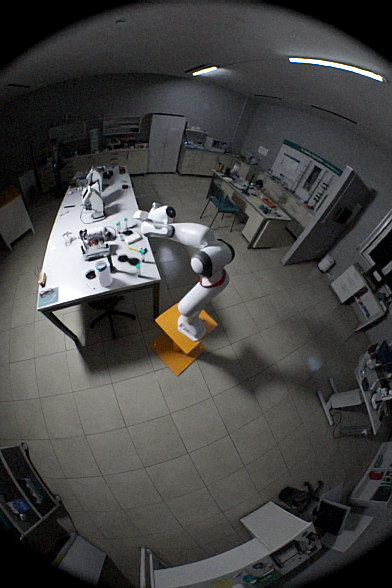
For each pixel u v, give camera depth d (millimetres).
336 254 3097
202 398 1584
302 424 1563
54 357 1393
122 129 2819
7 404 883
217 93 2523
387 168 1256
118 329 1761
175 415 1439
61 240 1287
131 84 1715
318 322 2485
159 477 1047
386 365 1648
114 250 1352
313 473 1167
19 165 1942
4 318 1343
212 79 1842
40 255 1969
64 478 727
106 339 1670
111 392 1407
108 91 1658
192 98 2572
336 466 1196
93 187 1376
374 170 1538
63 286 1070
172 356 1740
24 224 1826
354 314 2909
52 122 1616
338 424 1586
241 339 2033
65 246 1262
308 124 2204
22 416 910
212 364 1799
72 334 1450
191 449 1276
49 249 1204
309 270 3195
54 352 1419
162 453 1201
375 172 1541
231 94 2587
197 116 3143
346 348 2347
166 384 1586
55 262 1153
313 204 3197
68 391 1272
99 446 1080
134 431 1263
